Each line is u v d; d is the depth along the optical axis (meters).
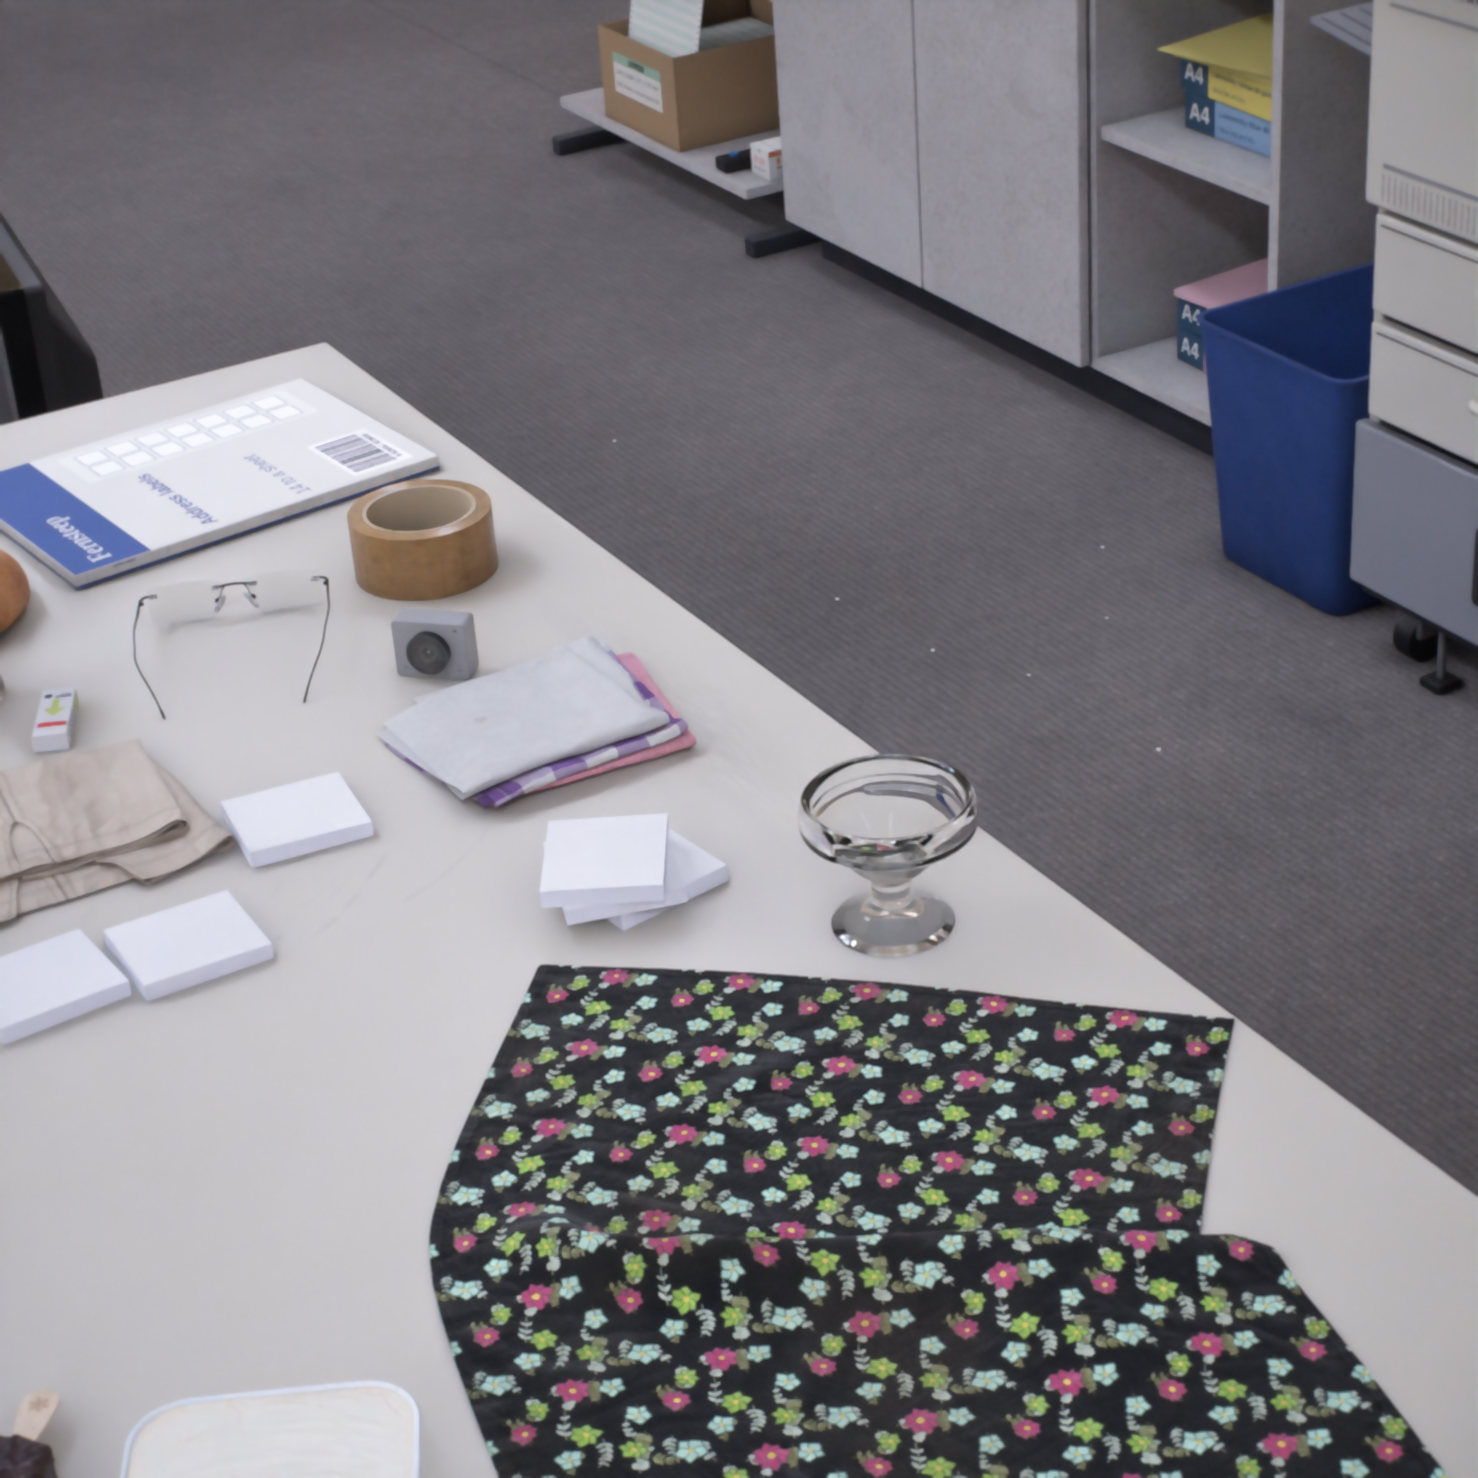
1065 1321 1.344
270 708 1.940
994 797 3.233
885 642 3.574
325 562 2.132
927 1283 1.375
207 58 6.052
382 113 5.632
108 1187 1.495
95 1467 1.315
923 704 3.430
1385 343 3.243
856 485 3.982
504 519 2.177
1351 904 2.999
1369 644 3.487
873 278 4.646
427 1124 1.524
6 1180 1.506
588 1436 1.310
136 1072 1.583
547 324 4.590
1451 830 3.111
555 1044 1.577
